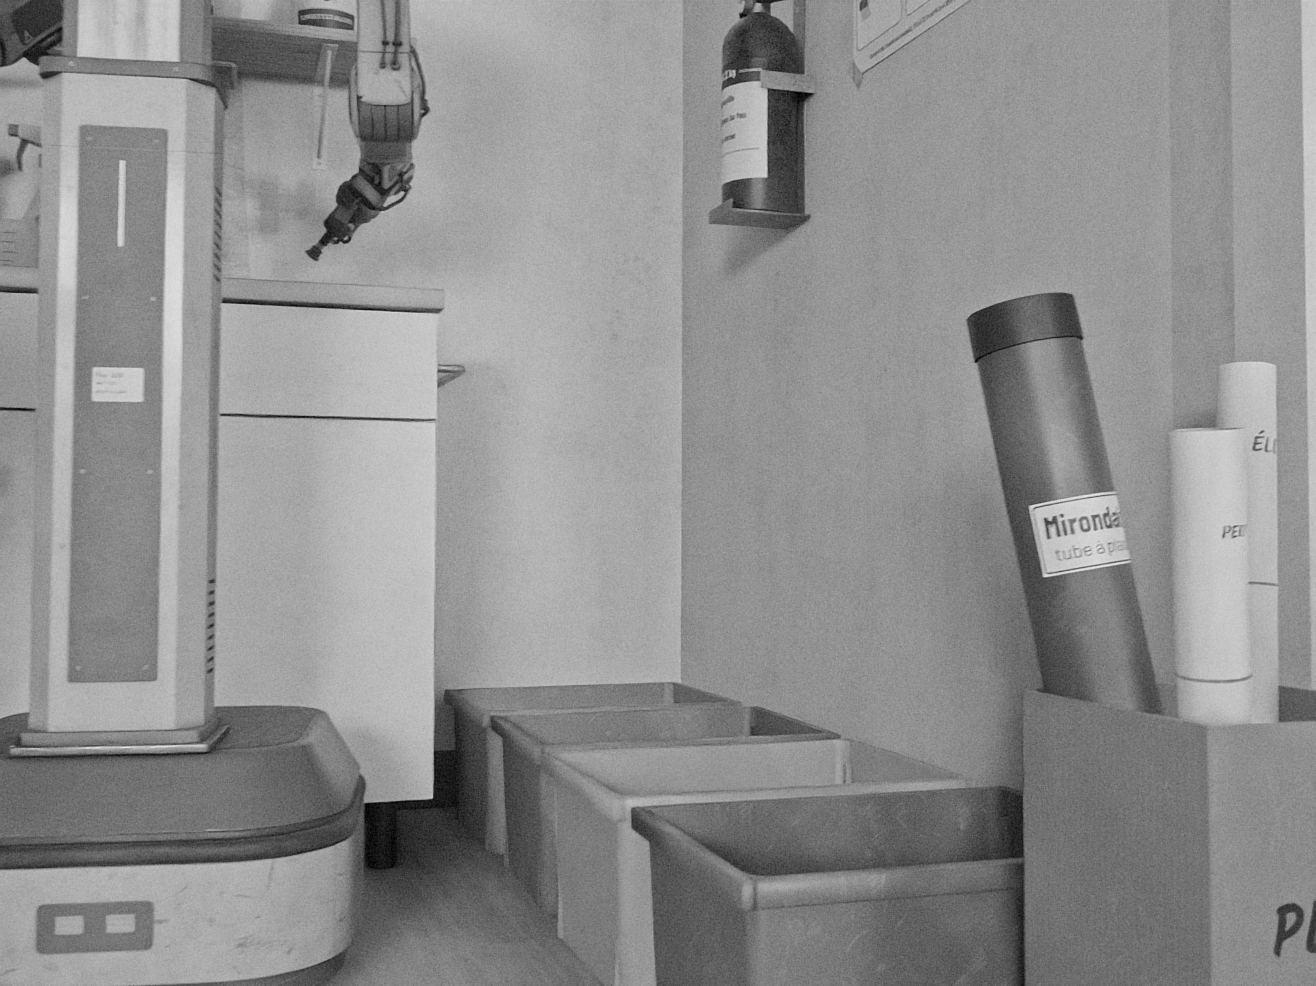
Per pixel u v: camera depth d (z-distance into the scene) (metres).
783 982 1.073
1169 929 0.850
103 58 1.350
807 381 2.014
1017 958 1.132
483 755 2.063
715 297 2.383
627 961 1.391
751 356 2.222
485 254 2.444
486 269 2.443
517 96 2.472
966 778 1.495
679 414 2.541
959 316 1.611
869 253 1.833
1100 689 0.948
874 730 1.797
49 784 1.297
